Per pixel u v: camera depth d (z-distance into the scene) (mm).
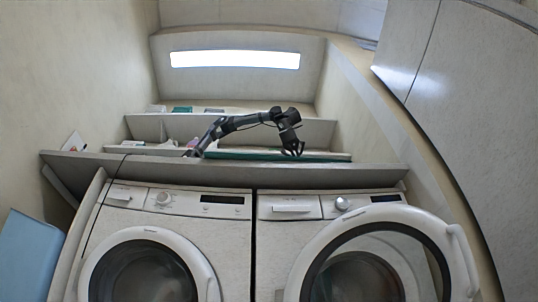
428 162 639
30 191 591
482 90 409
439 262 295
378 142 993
